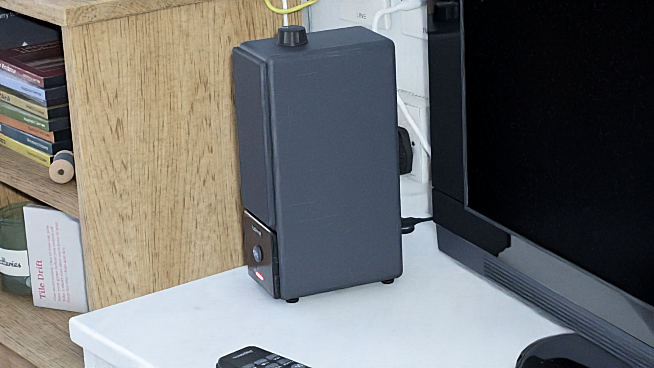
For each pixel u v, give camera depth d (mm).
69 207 1850
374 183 1514
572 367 1325
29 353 2031
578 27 1216
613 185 1211
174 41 1828
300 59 1453
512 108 1322
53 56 2041
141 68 1810
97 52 1773
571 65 1234
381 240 1533
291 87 1456
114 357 1450
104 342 1461
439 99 1423
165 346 1439
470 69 1372
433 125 1441
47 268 2131
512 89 1317
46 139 1971
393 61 1488
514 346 1404
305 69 1457
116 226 1836
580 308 1281
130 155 1827
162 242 1878
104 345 1461
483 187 1387
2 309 2154
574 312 1290
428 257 1612
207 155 1888
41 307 2155
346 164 1497
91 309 1854
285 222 1490
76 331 1501
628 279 1215
